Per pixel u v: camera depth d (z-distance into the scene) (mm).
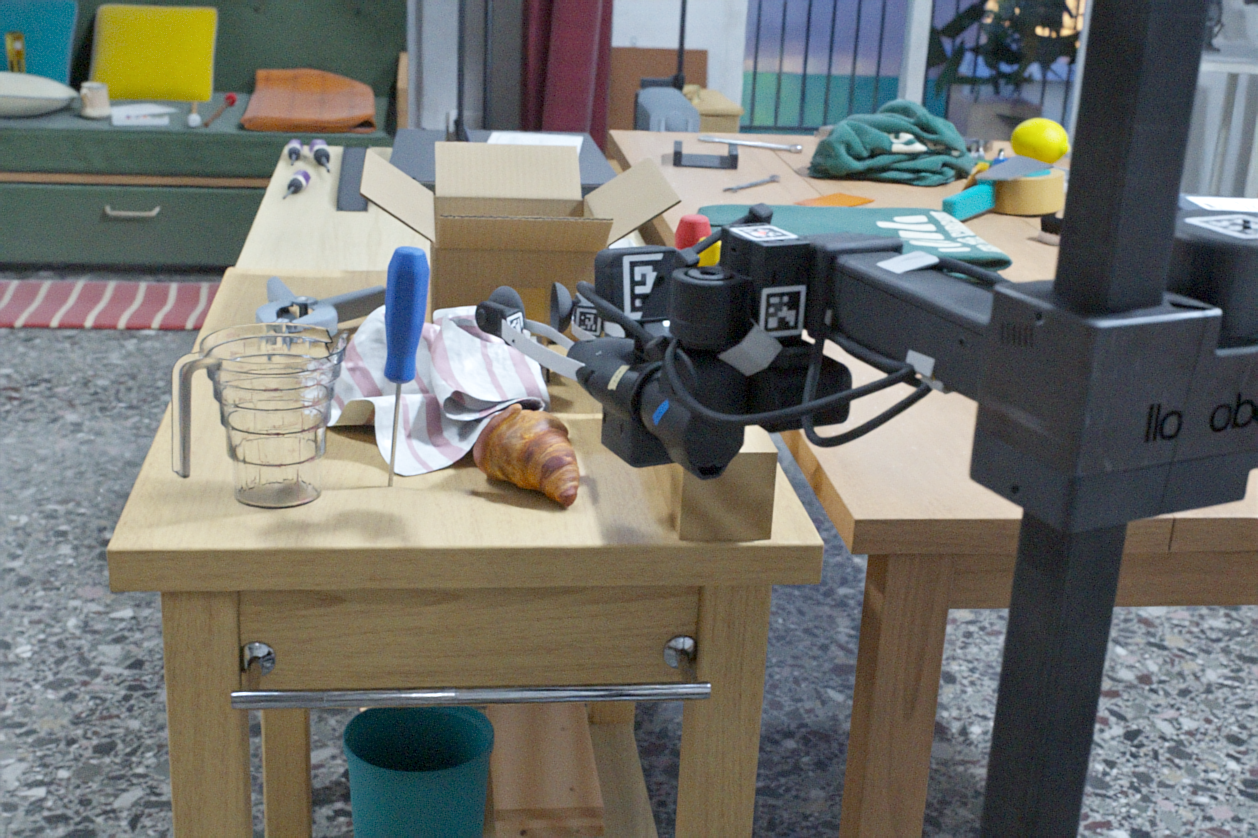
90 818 2181
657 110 4245
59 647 2621
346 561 1194
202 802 1279
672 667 1302
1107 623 790
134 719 2425
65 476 3292
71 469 3329
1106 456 729
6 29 5009
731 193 2362
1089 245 726
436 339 1413
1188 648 2823
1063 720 798
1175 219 726
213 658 1239
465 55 5527
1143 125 699
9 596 2781
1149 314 722
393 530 1221
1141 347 717
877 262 956
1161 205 718
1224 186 6046
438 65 5527
